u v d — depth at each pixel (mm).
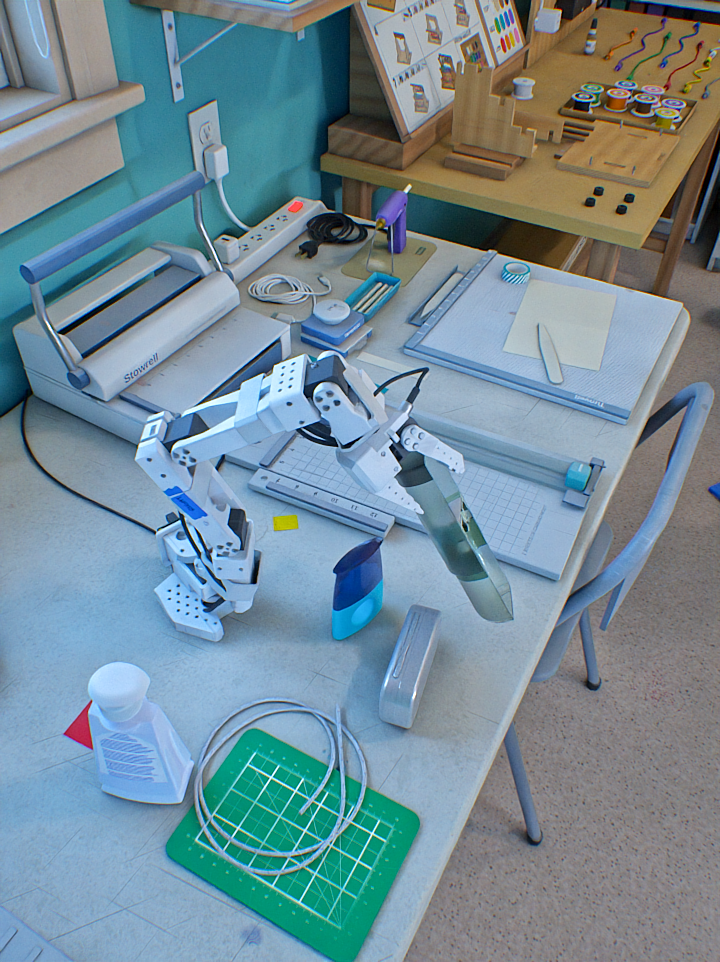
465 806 701
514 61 1812
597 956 1279
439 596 862
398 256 1382
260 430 638
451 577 881
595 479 956
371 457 657
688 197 2427
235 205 1397
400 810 693
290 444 1010
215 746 732
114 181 1124
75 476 987
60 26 951
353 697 774
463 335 1196
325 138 1584
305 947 619
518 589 870
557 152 1540
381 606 847
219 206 1357
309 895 643
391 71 1419
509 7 1780
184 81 1178
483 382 1132
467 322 1221
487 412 1085
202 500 700
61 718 755
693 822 1434
